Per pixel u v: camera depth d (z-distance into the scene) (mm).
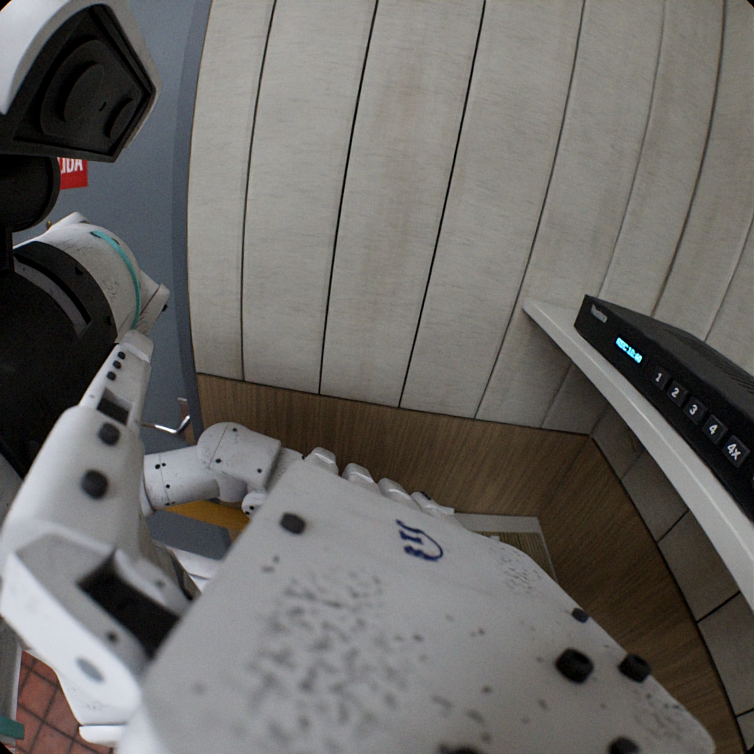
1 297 69
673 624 278
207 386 578
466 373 542
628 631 348
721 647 193
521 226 418
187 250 454
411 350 534
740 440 133
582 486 591
